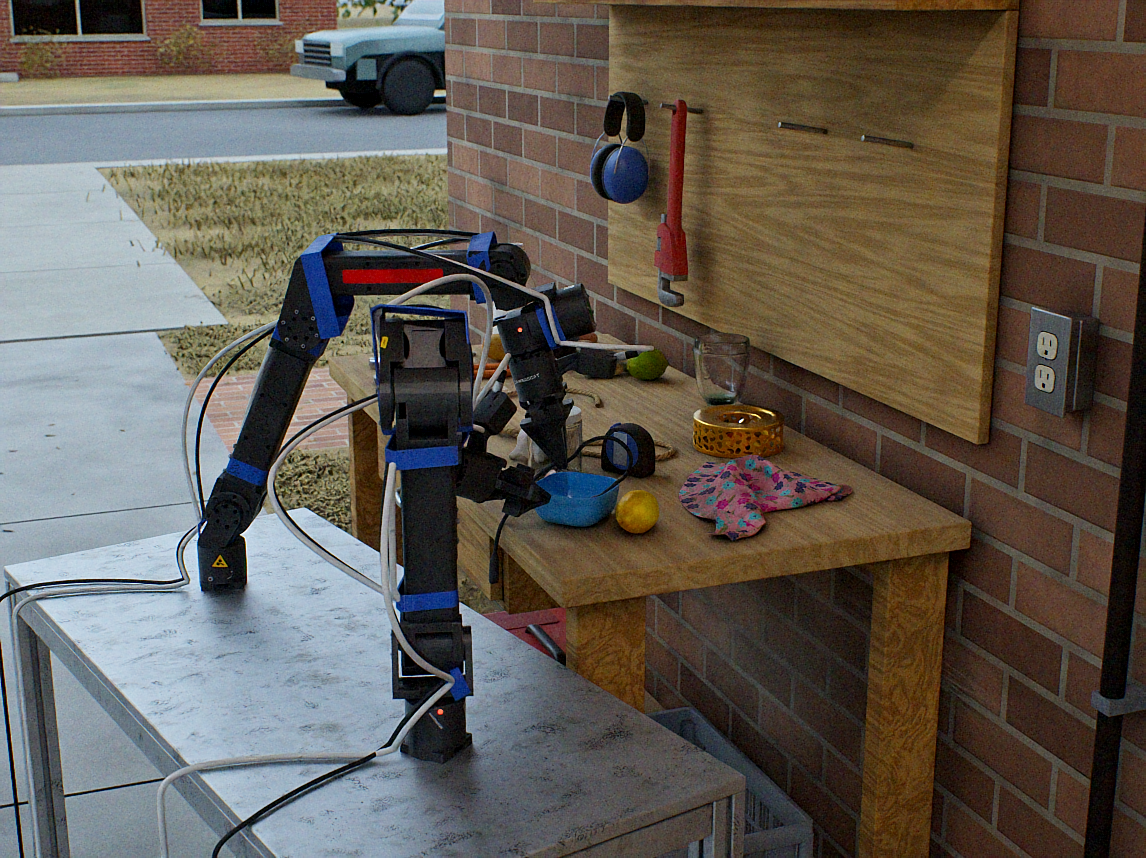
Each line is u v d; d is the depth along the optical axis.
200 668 1.776
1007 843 1.998
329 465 5.124
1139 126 1.648
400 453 1.464
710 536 1.915
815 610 2.415
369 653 1.816
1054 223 1.793
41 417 5.736
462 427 1.484
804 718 2.483
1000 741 1.991
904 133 2.021
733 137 2.469
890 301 2.091
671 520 1.973
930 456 2.077
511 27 3.456
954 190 1.931
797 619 2.473
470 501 2.088
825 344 2.263
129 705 1.700
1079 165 1.743
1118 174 1.685
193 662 1.792
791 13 2.261
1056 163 1.779
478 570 2.127
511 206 3.574
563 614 2.881
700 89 2.561
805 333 2.315
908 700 2.028
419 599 1.532
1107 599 1.770
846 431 2.275
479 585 2.130
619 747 1.590
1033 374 1.783
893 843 2.080
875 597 2.004
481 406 1.842
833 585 2.355
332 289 1.898
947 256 1.959
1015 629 1.939
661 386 2.639
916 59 1.979
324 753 1.563
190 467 5.132
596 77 3.027
